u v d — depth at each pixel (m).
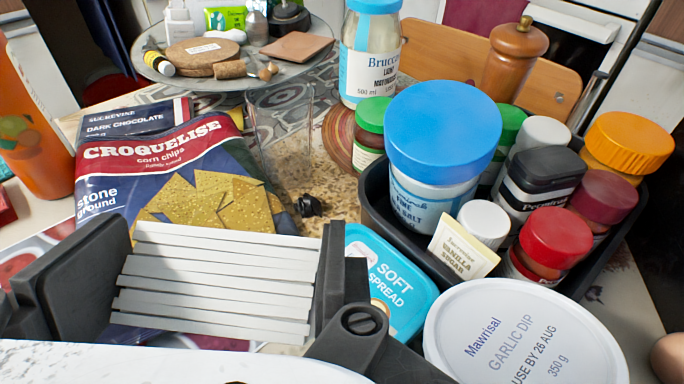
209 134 0.462
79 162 0.412
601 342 0.217
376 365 0.076
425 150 0.285
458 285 0.267
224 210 0.391
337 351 0.073
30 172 0.394
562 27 0.993
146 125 0.518
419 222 0.368
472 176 0.294
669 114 0.970
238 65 0.498
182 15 0.556
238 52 0.533
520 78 0.386
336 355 0.072
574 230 0.282
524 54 0.360
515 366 0.210
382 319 0.082
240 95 0.593
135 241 0.355
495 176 0.417
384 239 0.341
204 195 0.405
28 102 0.363
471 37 0.690
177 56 0.509
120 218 0.121
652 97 0.982
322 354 0.072
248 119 0.548
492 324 0.238
